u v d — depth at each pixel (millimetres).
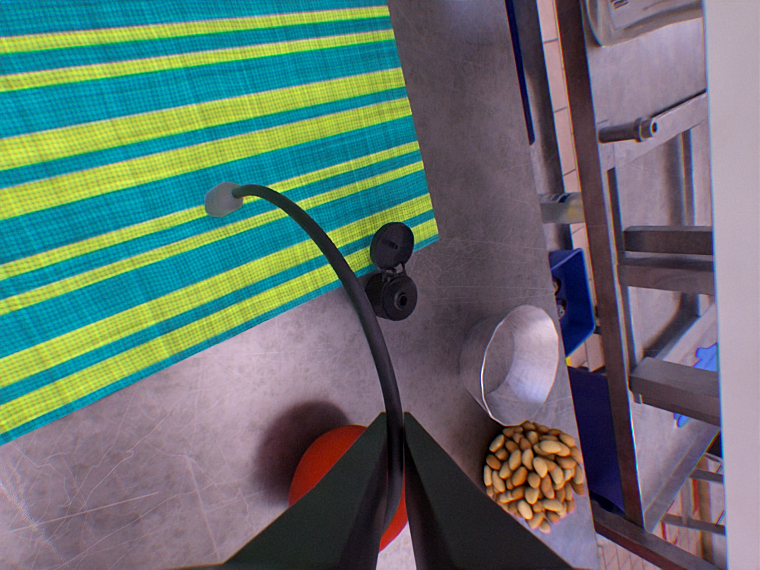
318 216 234
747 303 242
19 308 166
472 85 292
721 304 252
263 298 221
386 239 242
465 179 297
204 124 197
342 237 244
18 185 162
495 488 328
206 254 203
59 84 166
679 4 371
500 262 327
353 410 263
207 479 216
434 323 294
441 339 299
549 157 954
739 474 285
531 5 857
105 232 179
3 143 159
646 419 595
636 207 519
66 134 169
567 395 399
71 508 184
